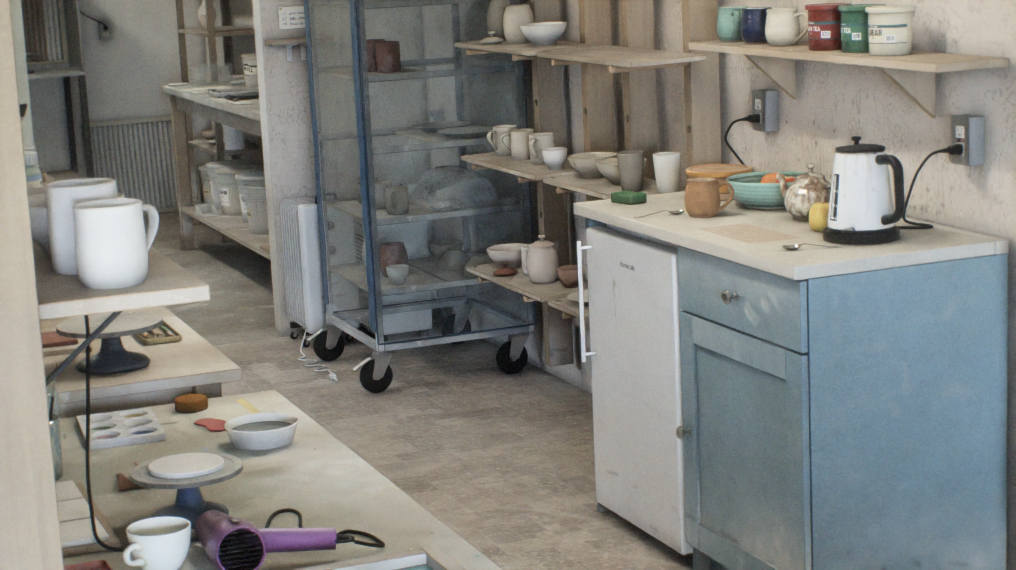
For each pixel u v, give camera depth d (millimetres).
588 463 5903
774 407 4353
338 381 7138
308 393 6973
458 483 5756
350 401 6825
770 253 4323
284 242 7867
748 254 4339
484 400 6748
